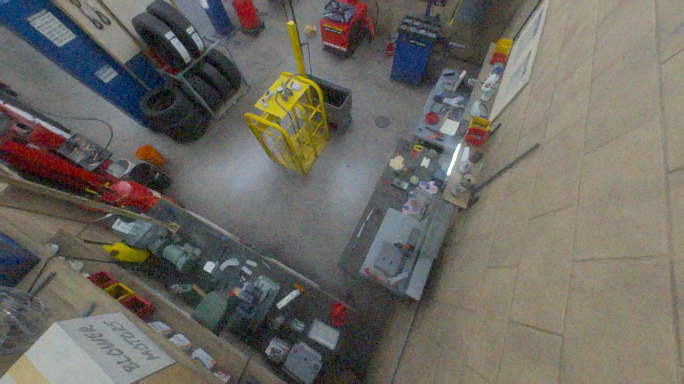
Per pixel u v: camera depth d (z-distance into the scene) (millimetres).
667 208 456
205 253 1932
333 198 3083
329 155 3368
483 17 3462
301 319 1717
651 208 481
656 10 722
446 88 2719
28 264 887
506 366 654
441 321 1163
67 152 2447
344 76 4048
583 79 927
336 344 1648
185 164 3346
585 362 470
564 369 502
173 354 779
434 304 1345
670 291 397
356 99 3818
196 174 3273
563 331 544
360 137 3494
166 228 2009
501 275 863
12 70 4258
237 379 970
